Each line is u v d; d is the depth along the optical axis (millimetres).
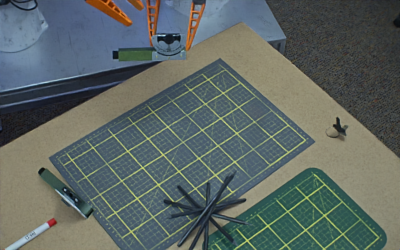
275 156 1172
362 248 1047
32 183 1115
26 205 1083
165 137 1192
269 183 1135
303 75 1318
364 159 1178
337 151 1188
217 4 1649
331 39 2498
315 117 1243
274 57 1350
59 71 1498
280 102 1265
